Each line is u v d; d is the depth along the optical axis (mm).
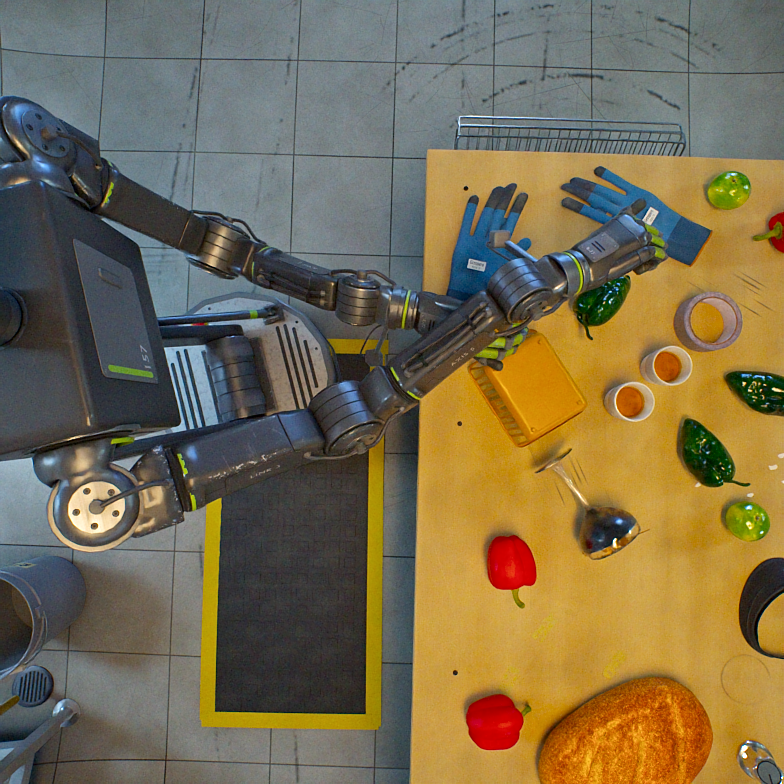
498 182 979
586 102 1874
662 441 952
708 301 954
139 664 1768
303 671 1763
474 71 1881
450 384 958
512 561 871
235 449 686
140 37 1889
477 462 950
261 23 1891
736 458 950
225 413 1456
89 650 1770
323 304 820
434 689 928
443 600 937
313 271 836
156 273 1841
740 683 929
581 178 972
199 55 1885
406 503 1797
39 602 1531
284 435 710
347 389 753
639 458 950
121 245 756
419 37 1888
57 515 587
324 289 817
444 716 926
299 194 1856
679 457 951
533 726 925
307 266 858
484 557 941
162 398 758
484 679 929
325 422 741
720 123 1870
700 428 917
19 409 575
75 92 1878
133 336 716
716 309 965
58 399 576
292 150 1865
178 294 1837
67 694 1763
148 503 634
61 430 575
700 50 1885
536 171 980
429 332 732
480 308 699
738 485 948
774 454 951
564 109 1873
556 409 873
